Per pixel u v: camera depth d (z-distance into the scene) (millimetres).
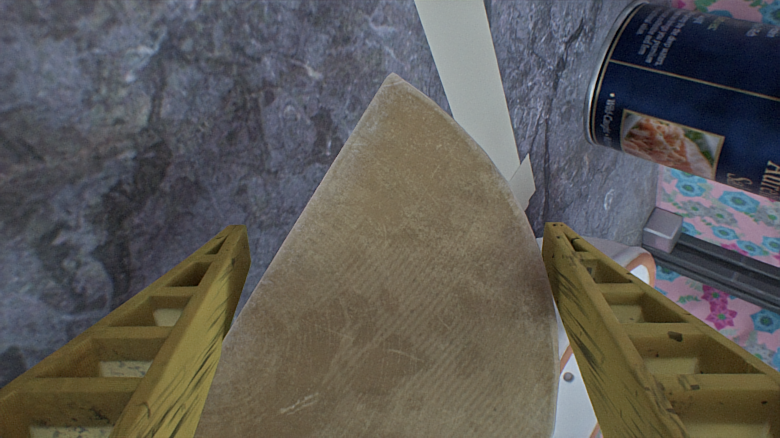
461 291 123
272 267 122
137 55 125
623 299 110
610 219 467
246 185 162
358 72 180
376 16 177
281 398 117
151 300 110
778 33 292
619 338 95
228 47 141
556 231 133
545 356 122
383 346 120
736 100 287
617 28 322
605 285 111
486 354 121
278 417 116
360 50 177
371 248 124
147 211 141
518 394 120
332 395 117
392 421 117
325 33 164
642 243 595
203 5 132
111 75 122
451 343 121
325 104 174
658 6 329
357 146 128
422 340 120
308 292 121
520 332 122
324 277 122
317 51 164
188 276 120
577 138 345
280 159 168
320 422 116
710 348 96
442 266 124
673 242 570
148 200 140
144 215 140
